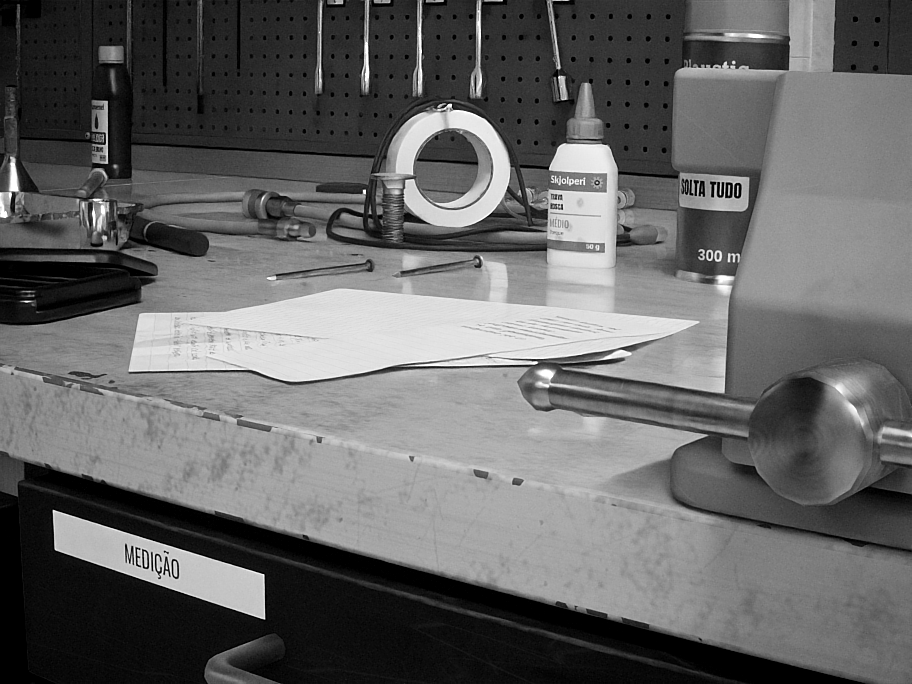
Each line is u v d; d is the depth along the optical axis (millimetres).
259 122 1675
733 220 900
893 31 1236
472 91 1459
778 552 424
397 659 508
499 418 552
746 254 371
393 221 1074
